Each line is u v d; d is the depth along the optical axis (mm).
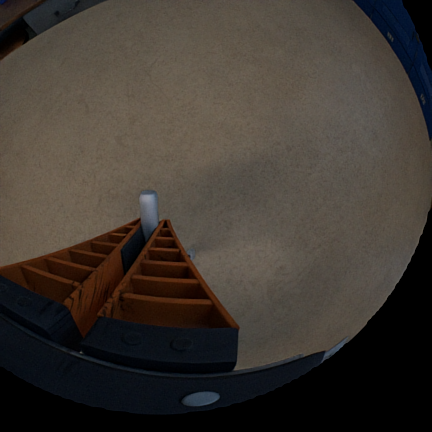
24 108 516
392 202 237
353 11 407
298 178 322
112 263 76
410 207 200
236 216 328
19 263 62
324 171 313
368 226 247
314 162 323
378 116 306
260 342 226
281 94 379
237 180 347
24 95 534
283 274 273
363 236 245
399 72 306
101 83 478
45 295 60
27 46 625
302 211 302
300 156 334
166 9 525
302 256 275
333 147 321
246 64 416
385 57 334
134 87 453
